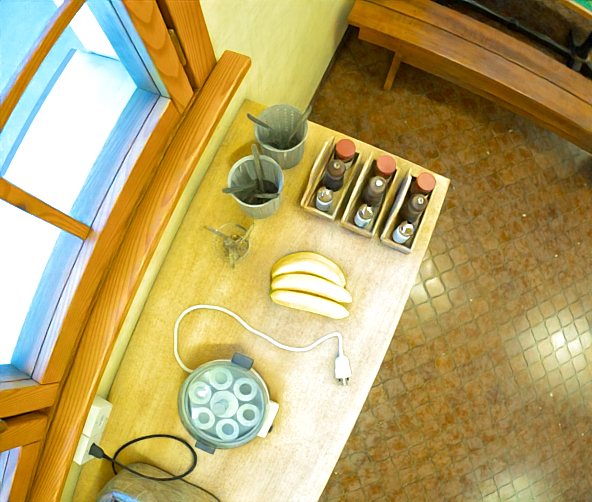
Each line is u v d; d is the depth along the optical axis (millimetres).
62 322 608
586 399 1836
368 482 1786
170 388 995
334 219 1065
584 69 2088
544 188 2024
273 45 1144
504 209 2002
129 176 649
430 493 1772
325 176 1023
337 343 1015
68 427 662
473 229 1984
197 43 673
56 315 609
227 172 1086
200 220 1065
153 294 1033
